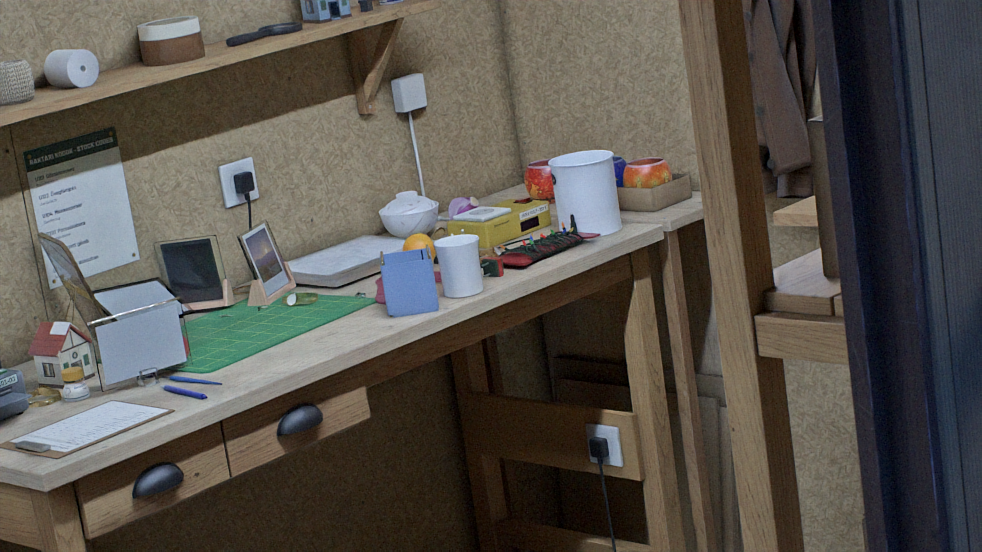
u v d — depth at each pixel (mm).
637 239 4284
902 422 1481
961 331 1487
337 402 3788
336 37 4501
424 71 4684
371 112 4585
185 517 4319
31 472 3367
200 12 4250
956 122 1463
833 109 1431
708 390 4667
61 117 4043
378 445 4672
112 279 4152
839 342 2093
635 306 4352
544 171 4633
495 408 4695
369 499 4665
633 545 4584
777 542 2215
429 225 4516
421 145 4694
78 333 3820
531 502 5024
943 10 1442
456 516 4855
